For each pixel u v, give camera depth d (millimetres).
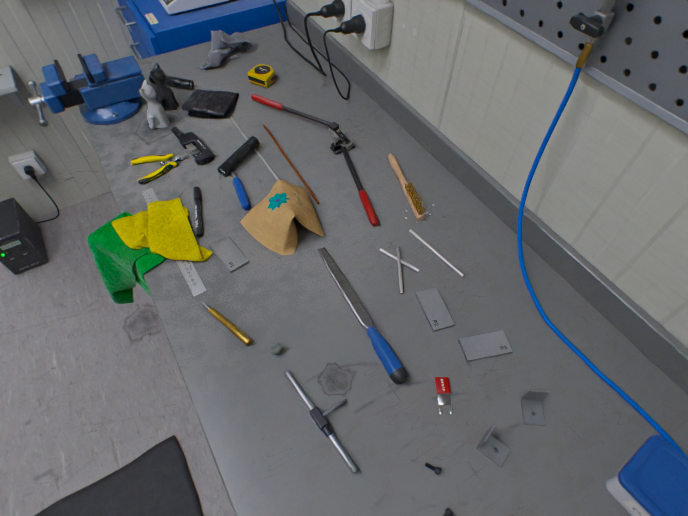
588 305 776
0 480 1408
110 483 1396
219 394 677
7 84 1523
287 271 816
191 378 692
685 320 651
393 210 910
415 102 1015
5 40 1543
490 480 607
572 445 635
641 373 701
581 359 715
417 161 1001
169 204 910
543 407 668
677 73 511
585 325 752
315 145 1032
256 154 1012
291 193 865
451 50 844
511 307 773
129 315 1770
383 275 812
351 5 987
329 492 597
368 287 796
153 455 1447
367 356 716
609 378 696
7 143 1784
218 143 1034
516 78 738
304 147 1028
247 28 1374
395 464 619
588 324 753
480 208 915
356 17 957
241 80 1193
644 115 582
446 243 858
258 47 1298
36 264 1892
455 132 934
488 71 785
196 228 863
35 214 2066
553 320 758
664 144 575
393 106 1068
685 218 590
